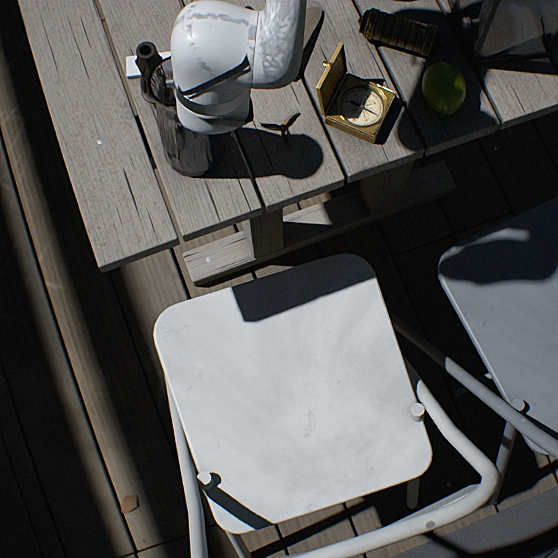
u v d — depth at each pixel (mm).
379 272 1893
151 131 1176
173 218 1925
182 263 1899
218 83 816
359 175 1171
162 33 1216
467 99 1188
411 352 1848
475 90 1192
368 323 1400
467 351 1849
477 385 1424
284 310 1405
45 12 1228
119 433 1805
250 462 1344
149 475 1783
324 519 1761
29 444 1798
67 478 1780
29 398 1823
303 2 794
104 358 1846
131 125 1179
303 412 1364
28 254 1905
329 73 1118
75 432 1805
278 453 1348
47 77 1199
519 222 1443
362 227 1918
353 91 1177
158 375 1837
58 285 1887
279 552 1743
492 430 1806
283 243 1862
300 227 1871
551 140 1973
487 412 1815
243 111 900
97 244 1136
